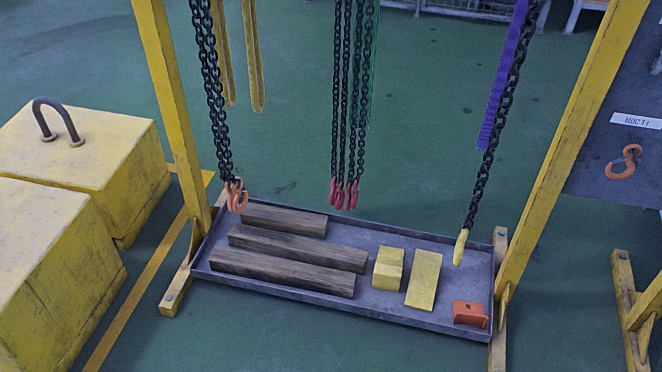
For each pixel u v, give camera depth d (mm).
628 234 2248
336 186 1619
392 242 2120
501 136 2691
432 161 2546
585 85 1263
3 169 1931
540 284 2058
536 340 1888
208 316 1927
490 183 2448
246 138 2637
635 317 1820
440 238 2101
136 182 2100
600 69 1227
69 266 1666
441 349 1855
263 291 1938
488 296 1950
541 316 1958
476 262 2059
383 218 2281
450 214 2306
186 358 1812
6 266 1510
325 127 2712
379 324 1919
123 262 2089
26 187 1731
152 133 2159
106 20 3438
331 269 1935
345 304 1866
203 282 2030
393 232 2144
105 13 3503
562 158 1423
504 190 2418
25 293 1494
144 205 2205
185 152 1768
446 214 2306
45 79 2956
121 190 2002
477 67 3141
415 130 2711
